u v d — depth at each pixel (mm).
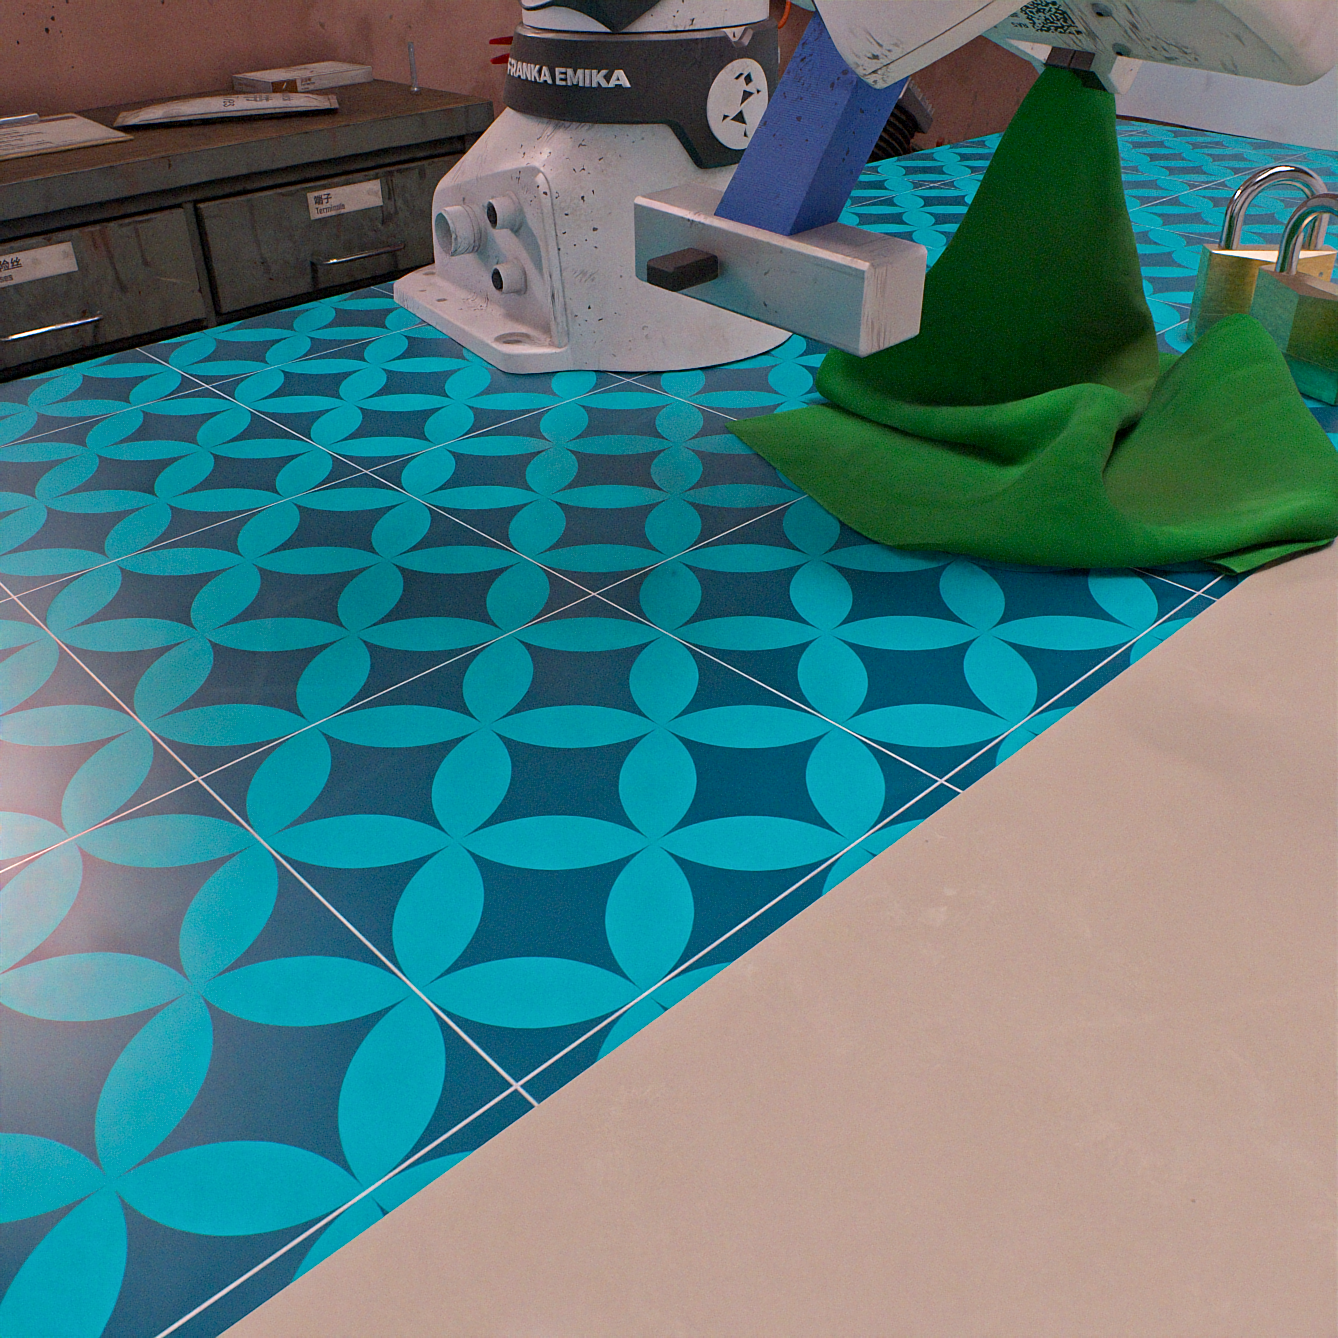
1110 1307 207
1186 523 418
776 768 332
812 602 404
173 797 326
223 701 363
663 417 535
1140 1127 236
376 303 679
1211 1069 247
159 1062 254
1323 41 318
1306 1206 221
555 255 561
